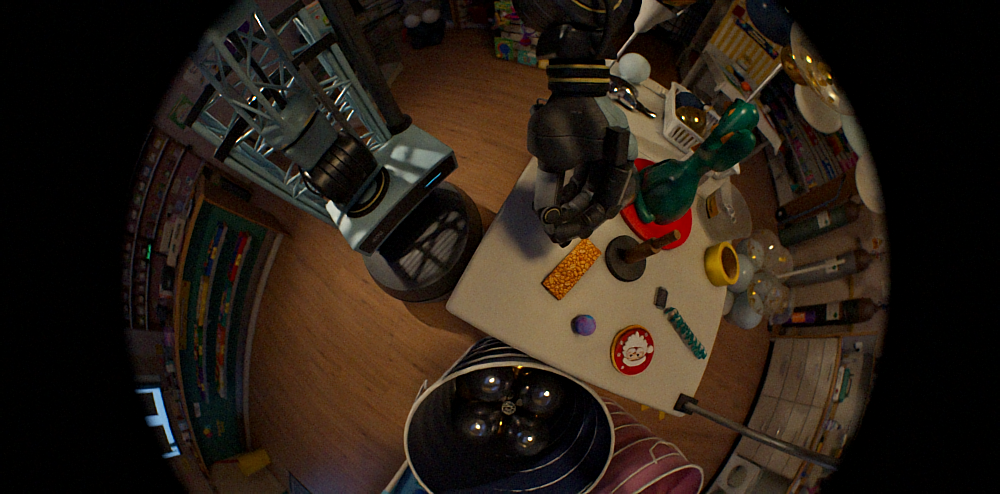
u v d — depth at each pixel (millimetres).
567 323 357
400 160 473
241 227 747
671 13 84
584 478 450
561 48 99
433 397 654
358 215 448
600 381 339
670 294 361
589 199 247
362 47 216
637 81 446
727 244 329
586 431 601
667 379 333
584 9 65
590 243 364
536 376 748
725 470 710
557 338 353
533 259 375
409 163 470
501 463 702
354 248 438
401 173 466
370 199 456
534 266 373
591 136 148
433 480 450
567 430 744
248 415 898
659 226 370
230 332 772
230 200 629
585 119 143
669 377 334
